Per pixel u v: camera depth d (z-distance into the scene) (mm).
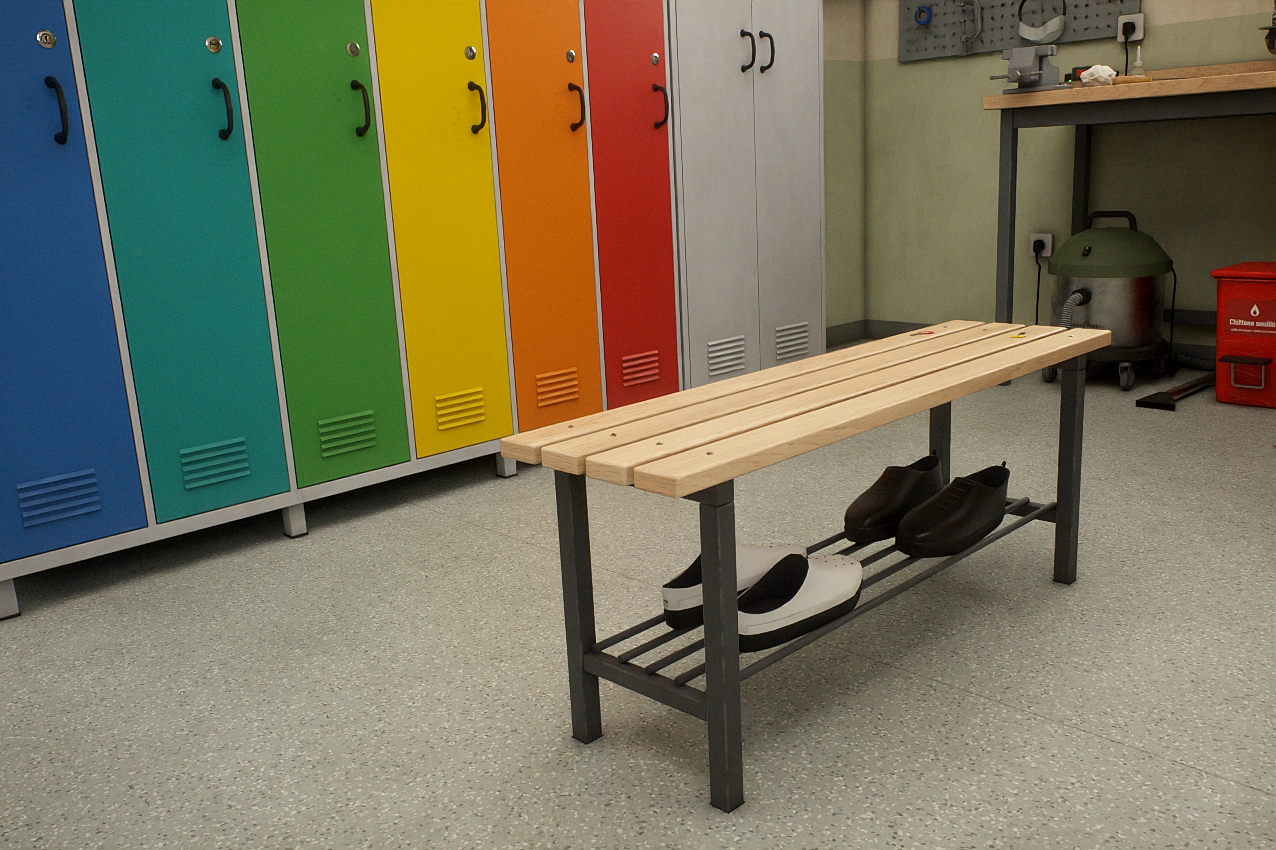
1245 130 3422
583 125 2782
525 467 2890
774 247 3355
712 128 3101
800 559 1472
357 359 2437
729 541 1250
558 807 1347
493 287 2661
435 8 2450
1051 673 1621
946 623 1810
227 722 1604
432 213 2517
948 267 4261
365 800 1385
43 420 2015
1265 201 3421
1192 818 1260
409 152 2455
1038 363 1719
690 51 3002
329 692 1681
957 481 1781
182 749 1534
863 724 1505
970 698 1560
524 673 1710
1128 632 1742
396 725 1569
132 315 2097
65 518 2064
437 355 2578
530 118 2668
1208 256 3572
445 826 1320
